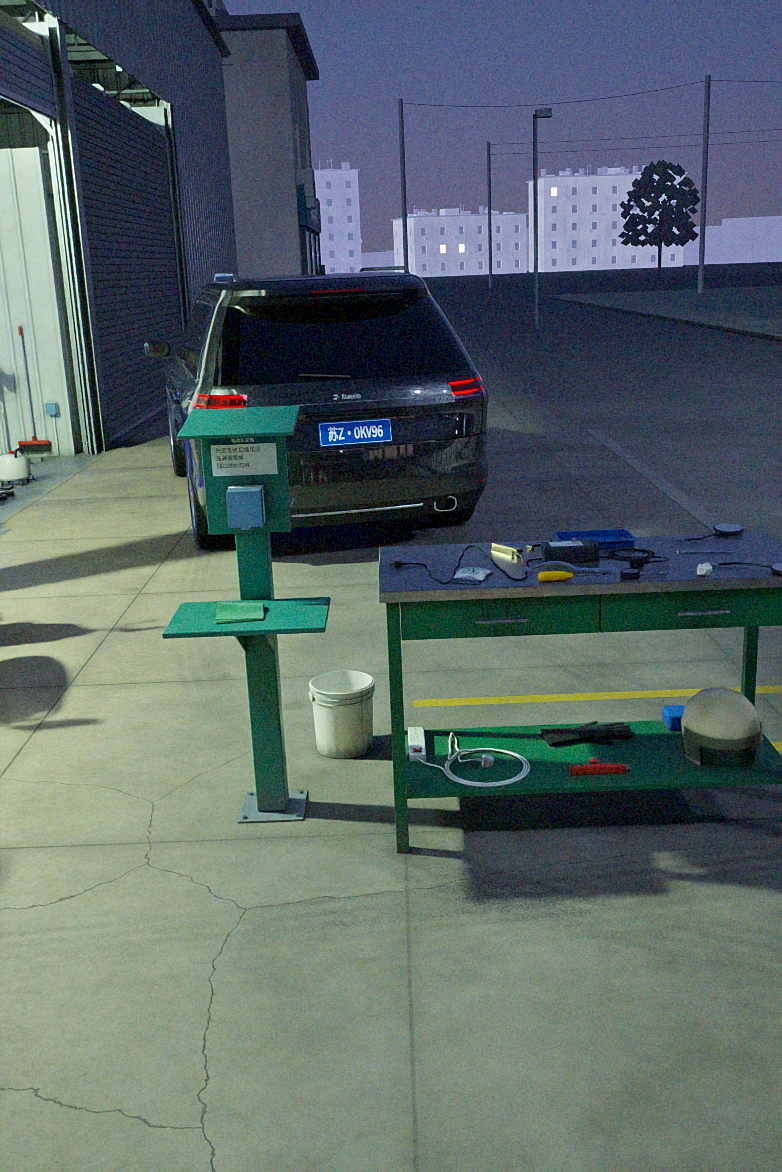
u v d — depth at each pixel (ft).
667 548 11.864
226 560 23.644
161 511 28.854
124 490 31.921
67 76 36.257
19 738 14.840
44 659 17.906
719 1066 8.321
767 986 9.208
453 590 10.700
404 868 11.247
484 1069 8.391
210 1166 7.579
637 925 10.125
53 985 9.600
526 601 10.820
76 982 9.629
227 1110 8.082
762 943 9.785
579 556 11.423
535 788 11.393
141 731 14.909
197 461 22.609
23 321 37.504
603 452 34.992
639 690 15.627
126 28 44.735
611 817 12.105
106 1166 7.614
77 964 9.882
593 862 11.215
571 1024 8.847
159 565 23.457
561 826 11.956
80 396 38.282
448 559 11.777
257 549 11.651
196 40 62.039
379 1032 8.845
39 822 12.510
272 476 11.390
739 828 11.762
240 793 13.015
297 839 11.907
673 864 11.118
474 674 16.492
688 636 17.762
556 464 33.252
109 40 41.850
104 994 9.452
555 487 29.878
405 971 9.600
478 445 23.126
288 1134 7.834
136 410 45.592
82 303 38.140
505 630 10.899
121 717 15.412
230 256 72.279
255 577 11.734
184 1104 8.158
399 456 22.182
